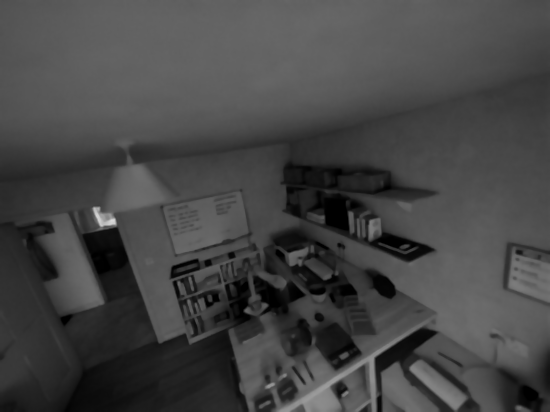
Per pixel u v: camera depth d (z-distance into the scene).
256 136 1.489
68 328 3.313
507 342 1.171
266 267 3.177
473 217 1.189
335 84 0.549
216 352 2.474
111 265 5.218
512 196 1.024
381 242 1.576
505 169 1.025
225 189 2.741
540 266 0.983
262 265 2.840
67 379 2.211
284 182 2.978
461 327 1.389
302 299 1.873
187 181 2.547
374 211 1.842
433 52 0.434
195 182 2.584
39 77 0.296
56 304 3.549
